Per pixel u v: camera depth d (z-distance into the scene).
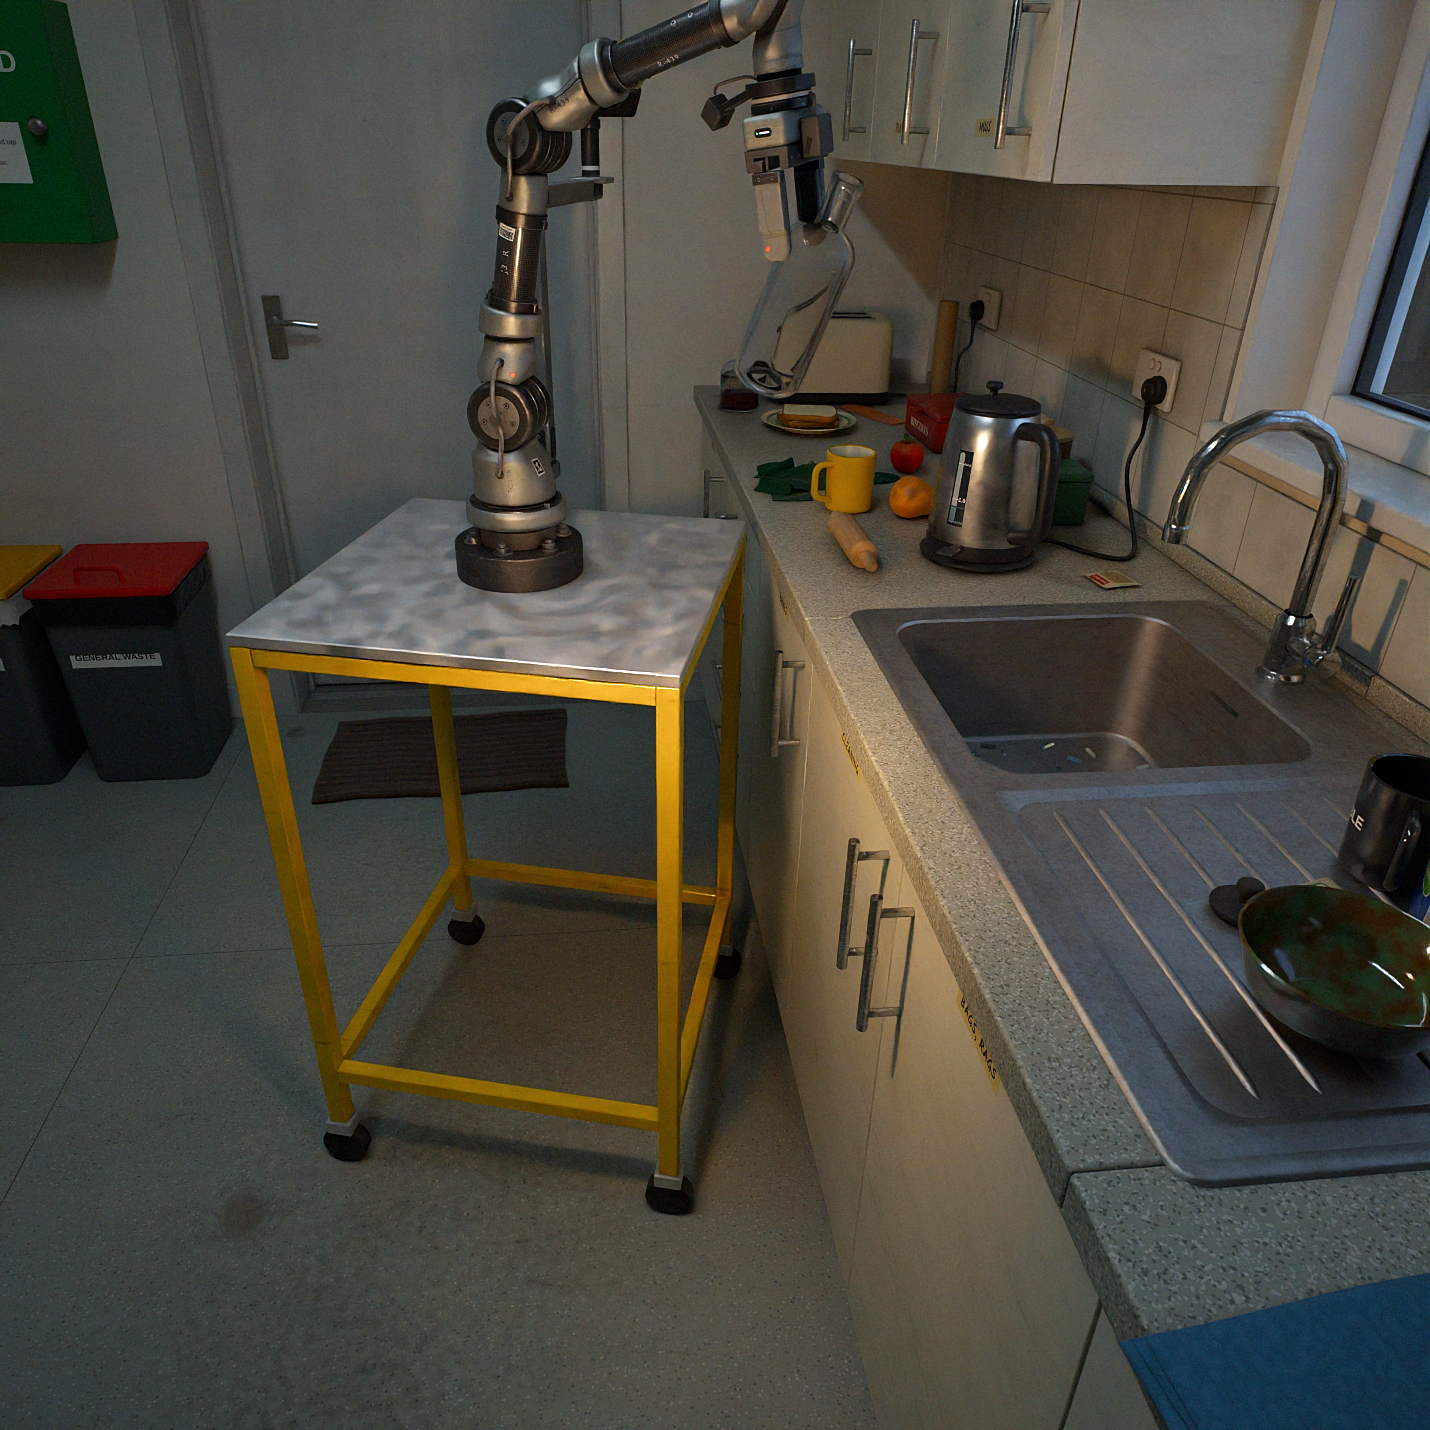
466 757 2.784
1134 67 1.261
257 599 2.809
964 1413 0.931
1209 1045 0.745
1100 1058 0.728
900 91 1.840
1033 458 1.475
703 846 2.465
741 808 2.213
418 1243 1.580
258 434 2.702
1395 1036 0.680
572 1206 1.637
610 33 2.294
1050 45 1.262
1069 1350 0.710
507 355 1.295
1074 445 1.901
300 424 2.776
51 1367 1.415
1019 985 0.789
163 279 2.441
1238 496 1.430
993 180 2.222
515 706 3.047
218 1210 1.623
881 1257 1.198
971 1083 0.881
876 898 1.010
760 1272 1.547
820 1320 1.486
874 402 2.453
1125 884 0.904
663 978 1.399
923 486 1.704
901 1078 1.090
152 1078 1.844
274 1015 1.979
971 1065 0.880
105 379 2.528
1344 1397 0.528
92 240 2.262
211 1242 1.576
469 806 2.596
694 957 2.134
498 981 2.066
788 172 2.471
